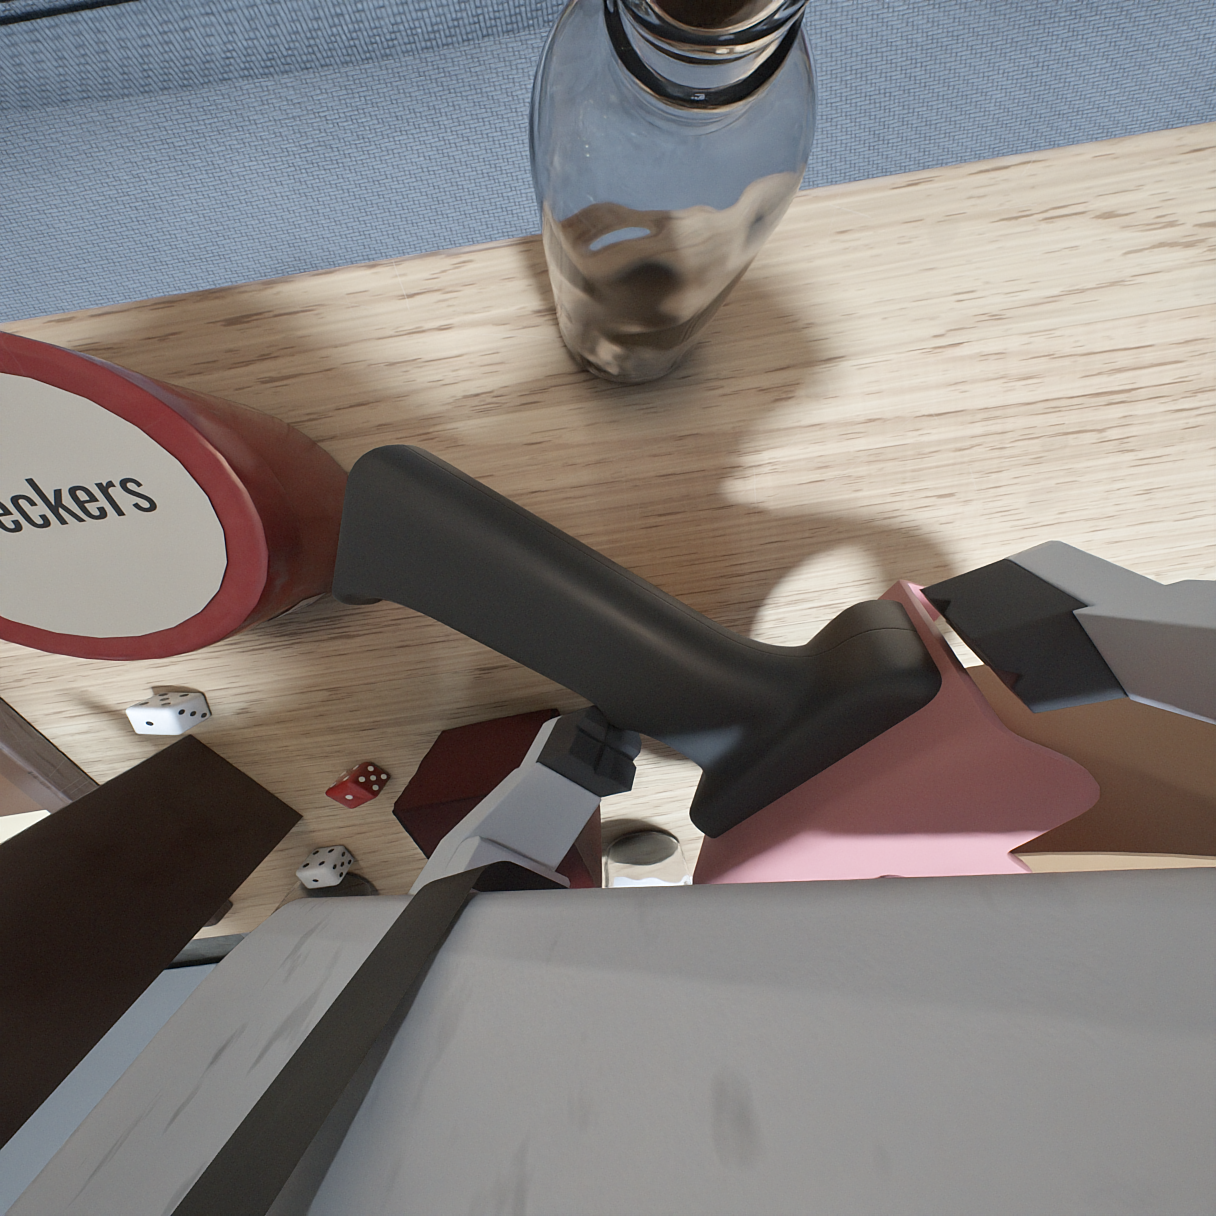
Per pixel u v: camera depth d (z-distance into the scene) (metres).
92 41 0.161
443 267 0.112
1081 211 0.112
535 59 0.175
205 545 0.094
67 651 0.104
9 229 0.191
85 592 0.098
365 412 0.126
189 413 0.086
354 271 0.112
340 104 0.178
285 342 0.118
